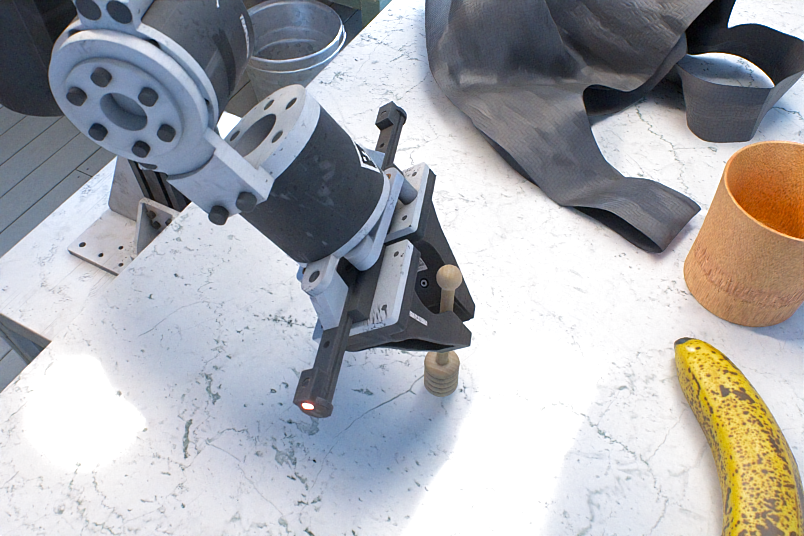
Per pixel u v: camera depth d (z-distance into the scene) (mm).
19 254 912
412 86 581
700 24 556
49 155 1730
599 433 385
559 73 562
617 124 545
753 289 398
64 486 372
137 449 385
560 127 495
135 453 383
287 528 356
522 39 540
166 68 212
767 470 333
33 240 927
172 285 455
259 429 391
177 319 439
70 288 875
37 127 1798
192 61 219
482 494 365
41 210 1613
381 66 599
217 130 283
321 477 372
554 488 366
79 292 871
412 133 544
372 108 564
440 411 395
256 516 360
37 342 878
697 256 427
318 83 586
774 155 406
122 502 366
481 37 540
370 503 363
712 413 361
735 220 377
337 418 394
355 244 281
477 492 366
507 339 424
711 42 556
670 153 523
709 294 424
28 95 281
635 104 560
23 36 262
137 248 878
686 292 443
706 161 517
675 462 373
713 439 360
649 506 359
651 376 406
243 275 459
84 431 392
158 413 398
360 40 624
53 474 377
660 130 540
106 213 941
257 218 271
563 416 391
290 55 1823
